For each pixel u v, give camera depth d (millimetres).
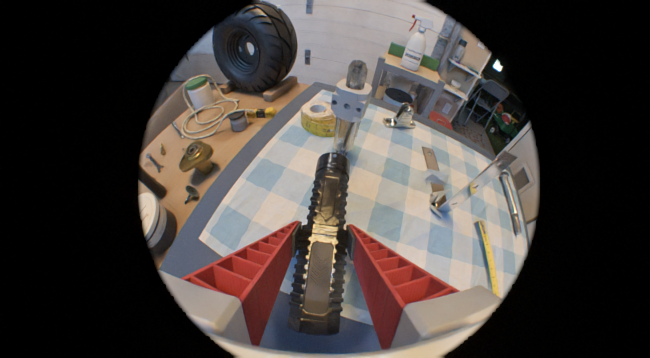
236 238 126
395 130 232
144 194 204
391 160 197
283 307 104
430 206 167
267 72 443
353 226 124
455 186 190
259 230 134
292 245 95
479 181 113
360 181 175
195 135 406
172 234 238
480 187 120
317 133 200
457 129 2043
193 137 391
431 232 152
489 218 170
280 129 205
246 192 151
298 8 1003
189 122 437
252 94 548
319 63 1448
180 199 294
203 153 299
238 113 399
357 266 87
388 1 798
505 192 202
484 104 1927
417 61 637
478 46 806
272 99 515
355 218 152
